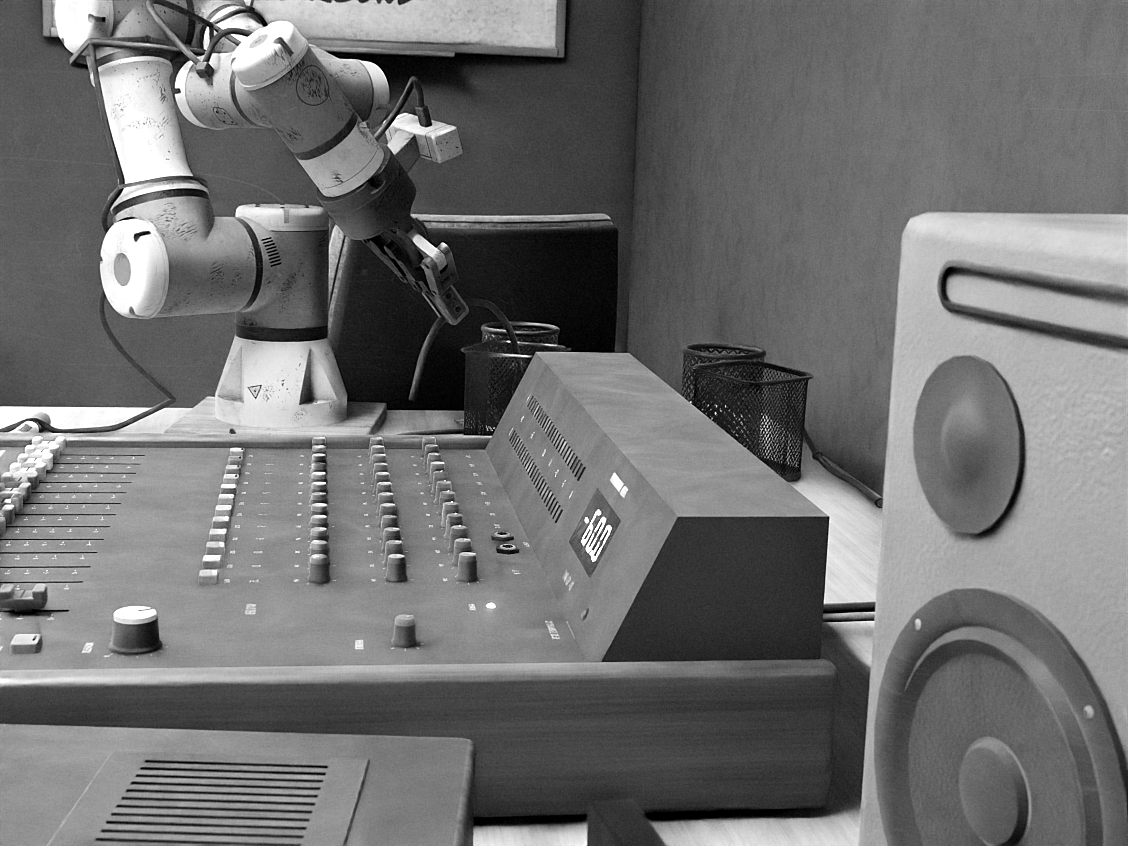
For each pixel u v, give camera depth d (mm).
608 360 1243
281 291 1592
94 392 2660
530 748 762
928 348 584
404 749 666
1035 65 1200
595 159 2704
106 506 1065
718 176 2147
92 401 2663
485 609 876
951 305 567
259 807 605
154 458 1210
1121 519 497
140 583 900
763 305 1927
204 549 972
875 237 1542
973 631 561
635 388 1122
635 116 2701
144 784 624
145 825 589
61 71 2561
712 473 865
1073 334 510
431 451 1214
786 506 798
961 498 568
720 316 2131
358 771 640
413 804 614
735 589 781
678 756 774
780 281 1857
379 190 1405
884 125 1519
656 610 777
